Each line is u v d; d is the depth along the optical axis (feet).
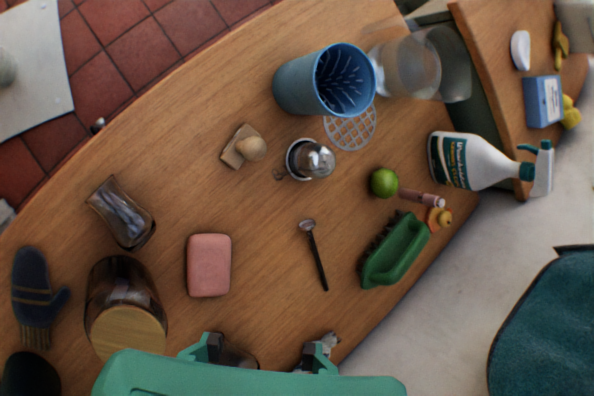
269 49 1.697
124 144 1.472
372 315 2.330
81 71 3.288
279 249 1.919
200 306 1.768
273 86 1.717
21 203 3.199
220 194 1.722
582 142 2.383
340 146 1.977
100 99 3.460
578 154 2.332
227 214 1.755
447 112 2.341
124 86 3.560
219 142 1.675
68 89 3.225
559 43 2.226
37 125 3.155
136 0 3.390
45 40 2.958
